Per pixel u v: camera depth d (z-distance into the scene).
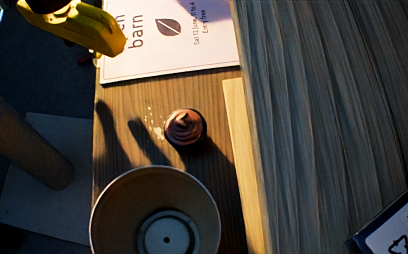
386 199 0.144
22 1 0.563
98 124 0.646
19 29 1.948
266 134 0.160
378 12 0.181
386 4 0.183
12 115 1.099
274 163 0.155
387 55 0.170
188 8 0.723
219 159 0.603
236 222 0.561
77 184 1.548
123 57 0.690
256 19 0.184
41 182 1.456
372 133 0.156
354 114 0.160
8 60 1.868
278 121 0.162
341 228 0.142
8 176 1.589
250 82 0.170
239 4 0.189
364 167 0.150
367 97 0.163
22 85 1.791
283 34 0.179
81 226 1.475
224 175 0.592
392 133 0.155
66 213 1.502
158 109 0.646
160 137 0.626
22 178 1.579
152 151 0.618
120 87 0.671
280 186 0.151
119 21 0.726
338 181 0.149
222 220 0.564
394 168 0.149
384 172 0.148
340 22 0.180
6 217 1.513
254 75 0.172
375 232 0.125
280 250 0.141
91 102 1.711
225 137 0.616
